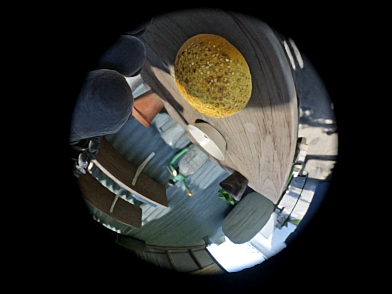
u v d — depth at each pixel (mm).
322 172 428
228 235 722
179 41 54
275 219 3652
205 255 965
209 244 911
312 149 499
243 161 171
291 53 219
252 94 58
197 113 167
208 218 946
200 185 742
